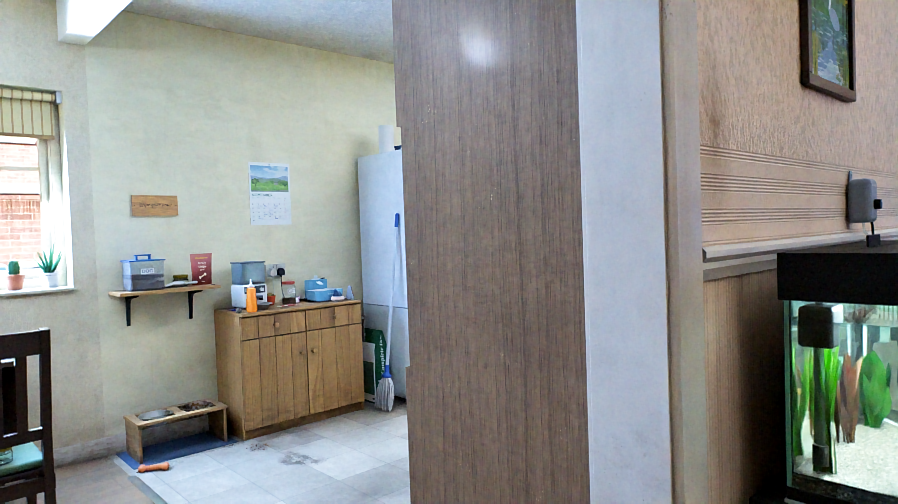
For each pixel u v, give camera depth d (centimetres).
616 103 99.5
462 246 135.7
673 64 93.4
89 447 347.8
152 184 372.1
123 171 361.3
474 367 134.7
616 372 101.8
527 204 121.8
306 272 442.1
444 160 138.7
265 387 377.3
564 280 116.1
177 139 382.0
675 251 94.1
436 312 143.1
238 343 370.5
